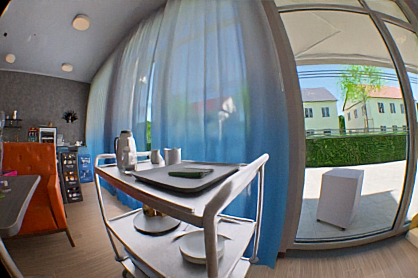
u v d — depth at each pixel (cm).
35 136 174.8
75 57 202.0
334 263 50.9
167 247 47.5
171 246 48.5
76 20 99.5
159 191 34.5
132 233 52.8
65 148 249.1
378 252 30.0
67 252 44.7
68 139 293.4
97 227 101.3
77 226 86.6
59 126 261.3
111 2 110.4
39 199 47.7
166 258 40.3
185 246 45.2
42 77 174.2
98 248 71.0
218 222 70.2
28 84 126.7
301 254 76.2
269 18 87.8
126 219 64.9
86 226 94.5
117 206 165.8
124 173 52.2
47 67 165.3
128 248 41.1
